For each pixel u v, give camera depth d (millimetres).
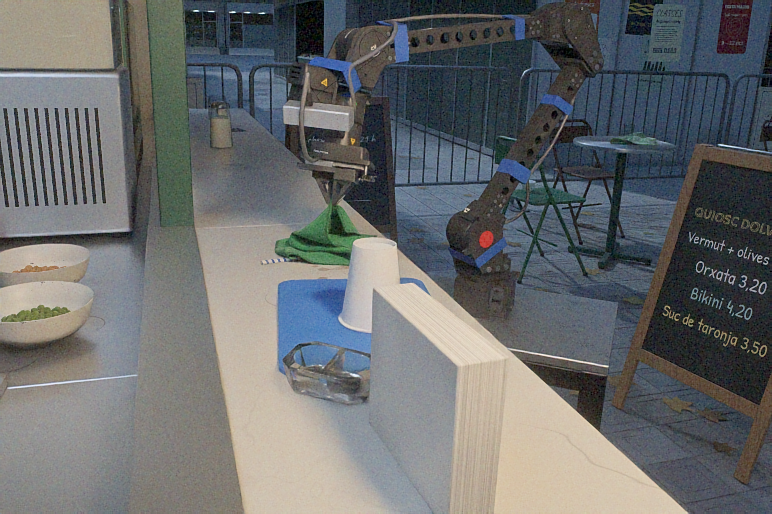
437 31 1051
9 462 600
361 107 1013
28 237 1260
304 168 1004
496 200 1199
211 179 1567
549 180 5783
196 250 1003
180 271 912
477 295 1224
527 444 563
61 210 1216
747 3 7647
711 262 2305
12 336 778
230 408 605
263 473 516
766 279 2141
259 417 592
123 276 1073
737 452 2292
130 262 1139
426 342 462
